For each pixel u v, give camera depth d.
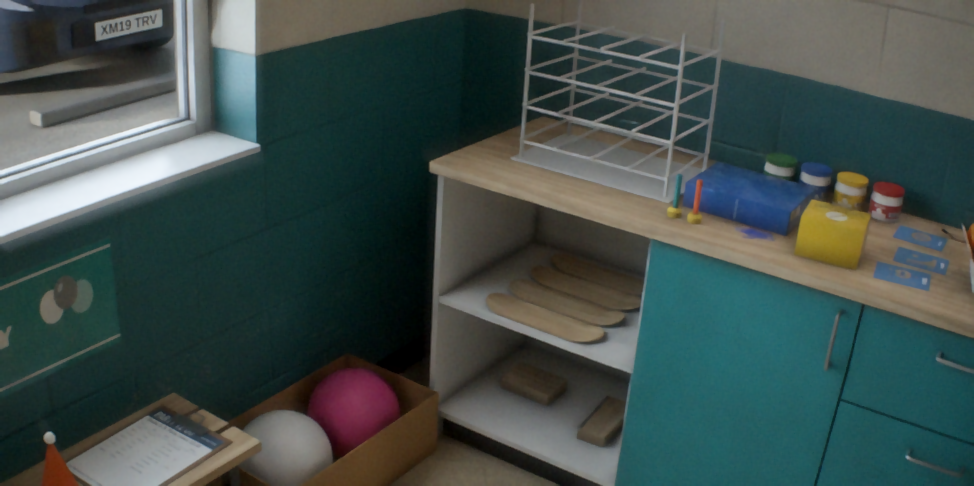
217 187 2.320
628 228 2.222
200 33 2.341
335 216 2.718
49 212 1.944
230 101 2.396
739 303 2.138
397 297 3.075
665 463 2.385
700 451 2.315
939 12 2.154
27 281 1.929
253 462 2.408
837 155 2.423
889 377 1.976
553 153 2.581
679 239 2.155
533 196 2.345
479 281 2.767
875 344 1.975
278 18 2.325
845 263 2.030
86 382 2.133
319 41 2.467
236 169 2.356
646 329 2.301
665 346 2.285
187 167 2.213
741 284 2.122
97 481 1.961
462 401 2.856
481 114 3.031
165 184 2.181
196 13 2.312
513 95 2.943
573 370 3.042
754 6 2.429
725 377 2.215
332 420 2.615
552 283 2.762
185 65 2.369
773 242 2.138
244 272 2.478
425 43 2.831
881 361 1.977
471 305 2.635
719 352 2.205
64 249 1.991
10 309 1.909
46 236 1.943
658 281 2.243
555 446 2.672
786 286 2.059
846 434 2.074
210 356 2.455
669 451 2.368
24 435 2.016
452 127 3.065
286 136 2.468
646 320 2.294
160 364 2.316
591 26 2.572
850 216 2.061
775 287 2.076
